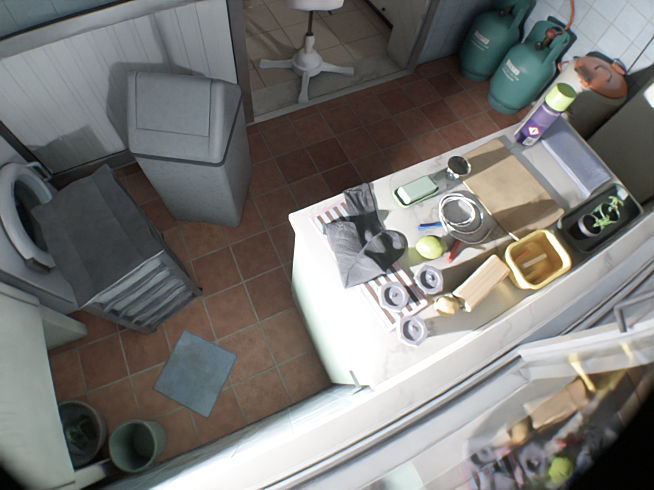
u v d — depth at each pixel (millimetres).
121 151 1907
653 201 1298
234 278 1695
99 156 1870
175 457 1281
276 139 2119
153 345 1528
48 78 1378
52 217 1120
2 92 1329
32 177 1423
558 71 2069
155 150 1269
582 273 781
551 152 1066
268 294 1662
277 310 1627
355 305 824
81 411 1363
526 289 850
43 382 993
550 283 854
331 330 1013
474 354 691
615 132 1494
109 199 1163
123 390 1426
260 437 889
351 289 843
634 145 1425
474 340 706
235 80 1846
